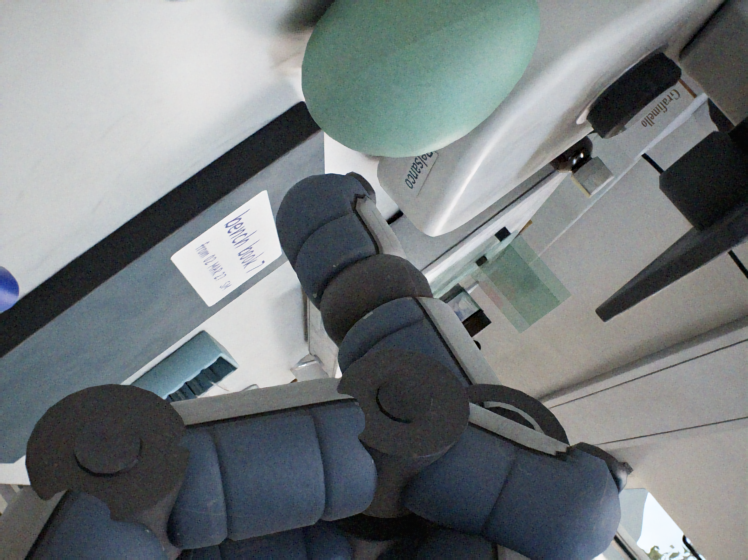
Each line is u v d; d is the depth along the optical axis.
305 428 0.092
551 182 0.628
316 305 0.135
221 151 0.299
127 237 0.293
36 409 0.363
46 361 0.318
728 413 1.176
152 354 0.421
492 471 0.094
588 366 1.611
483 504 0.093
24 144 0.208
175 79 0.233
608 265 1.291
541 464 0.094
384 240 0.132
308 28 0.262
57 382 0.351
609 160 1.035
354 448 0.092
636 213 1.132
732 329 1.047
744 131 0.395
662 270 0.376
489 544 0.095
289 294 0.599
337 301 0.126
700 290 1.121
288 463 0.090
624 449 1.734
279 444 0.090
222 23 0.224
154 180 0.281
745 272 0.910
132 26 0.197
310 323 0.696
